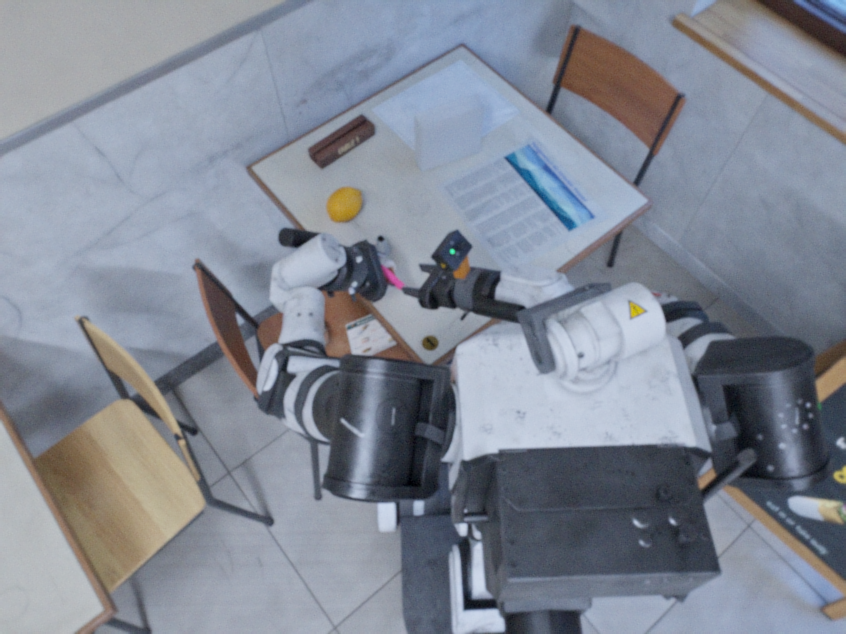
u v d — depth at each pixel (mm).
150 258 1689
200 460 2069
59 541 1238
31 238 1414
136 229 1588
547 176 1654
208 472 2052
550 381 708
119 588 1896
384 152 1686
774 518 1856
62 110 1254
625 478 651
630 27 1998
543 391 701
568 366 608
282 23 1444
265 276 2080
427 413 721
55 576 1210
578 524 628
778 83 1698
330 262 1110
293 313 1051
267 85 1539
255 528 1976
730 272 2255
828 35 1748
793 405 695
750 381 697
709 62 1850
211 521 1984
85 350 1775
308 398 805
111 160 1406
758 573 1933
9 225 1357
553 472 654
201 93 1434
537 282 1119
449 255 1177
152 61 1306
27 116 1221
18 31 1110
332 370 833
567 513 634
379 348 1738
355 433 685
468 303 1226
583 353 614
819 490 1719
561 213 1601
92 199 1444
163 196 1570
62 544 1236
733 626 1867
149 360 1994
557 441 671
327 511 2001
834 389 1567
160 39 1284
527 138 1713
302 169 1657
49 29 1139
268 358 954
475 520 752
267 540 1960
